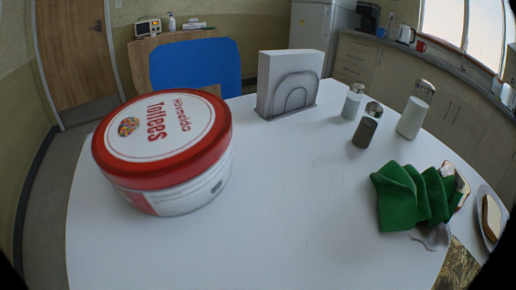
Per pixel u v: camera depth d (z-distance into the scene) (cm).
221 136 17.4
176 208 15.7
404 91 106.7
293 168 23.5
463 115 56.9
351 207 17.2
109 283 7.1
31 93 80.3
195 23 150.9
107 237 11.8
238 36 196.3
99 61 130.2
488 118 32.5
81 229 11.1
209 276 11.0
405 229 10.8
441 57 92.1
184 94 25.7
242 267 12.1
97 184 17.8
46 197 57.5
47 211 49.1
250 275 11.3
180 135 17.3
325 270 11.0
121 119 19.3
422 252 8.2
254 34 204.8
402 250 10.0
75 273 5.7
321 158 25.1
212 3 162.3
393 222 12.4
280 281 10.6
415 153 23.8
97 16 108.5
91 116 146.9
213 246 13.9
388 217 13.1
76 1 86.5
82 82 127.2
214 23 175.1
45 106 104.9
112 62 137.8
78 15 95.3
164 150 15.3
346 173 22.1
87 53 118.8
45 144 97.0
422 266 6.5
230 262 12.5
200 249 13.4
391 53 109.4
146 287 8.5
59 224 47.6
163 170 13.1
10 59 39.8
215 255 13.0
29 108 75.9
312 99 38.8
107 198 16.4
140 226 14.4
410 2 103.3
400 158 23.3
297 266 11.9
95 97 142.3
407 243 10.4
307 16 171.3
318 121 34.0
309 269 11.4
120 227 13.6
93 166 20.4
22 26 47.7
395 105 117.2
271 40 220.5
